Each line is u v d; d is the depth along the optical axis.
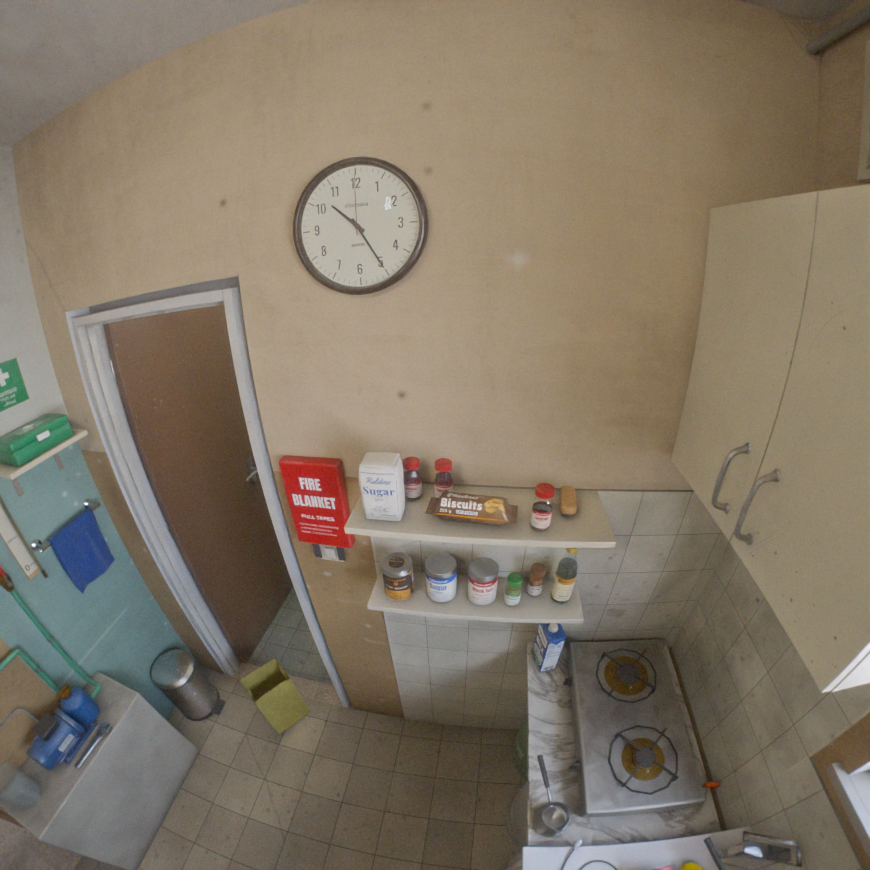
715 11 0.427
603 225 0.685
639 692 0.919
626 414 0.849
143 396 1.254
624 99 0.560
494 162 0.663
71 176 0.733
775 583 0.431
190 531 1.534
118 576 1.351
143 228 0.793
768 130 0.516
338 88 0.620
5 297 0.810
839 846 0.297
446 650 1.306
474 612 0.977
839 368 0.335
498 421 0.902
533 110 0.603
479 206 0.706
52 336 0.984
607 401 0.843
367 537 1.114
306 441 0.999
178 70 0.603
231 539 1.840
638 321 0.756
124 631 1.333
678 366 0.781
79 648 1.073
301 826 1.108
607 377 0.820
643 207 0.653
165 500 1.386
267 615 2.146
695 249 0.667
